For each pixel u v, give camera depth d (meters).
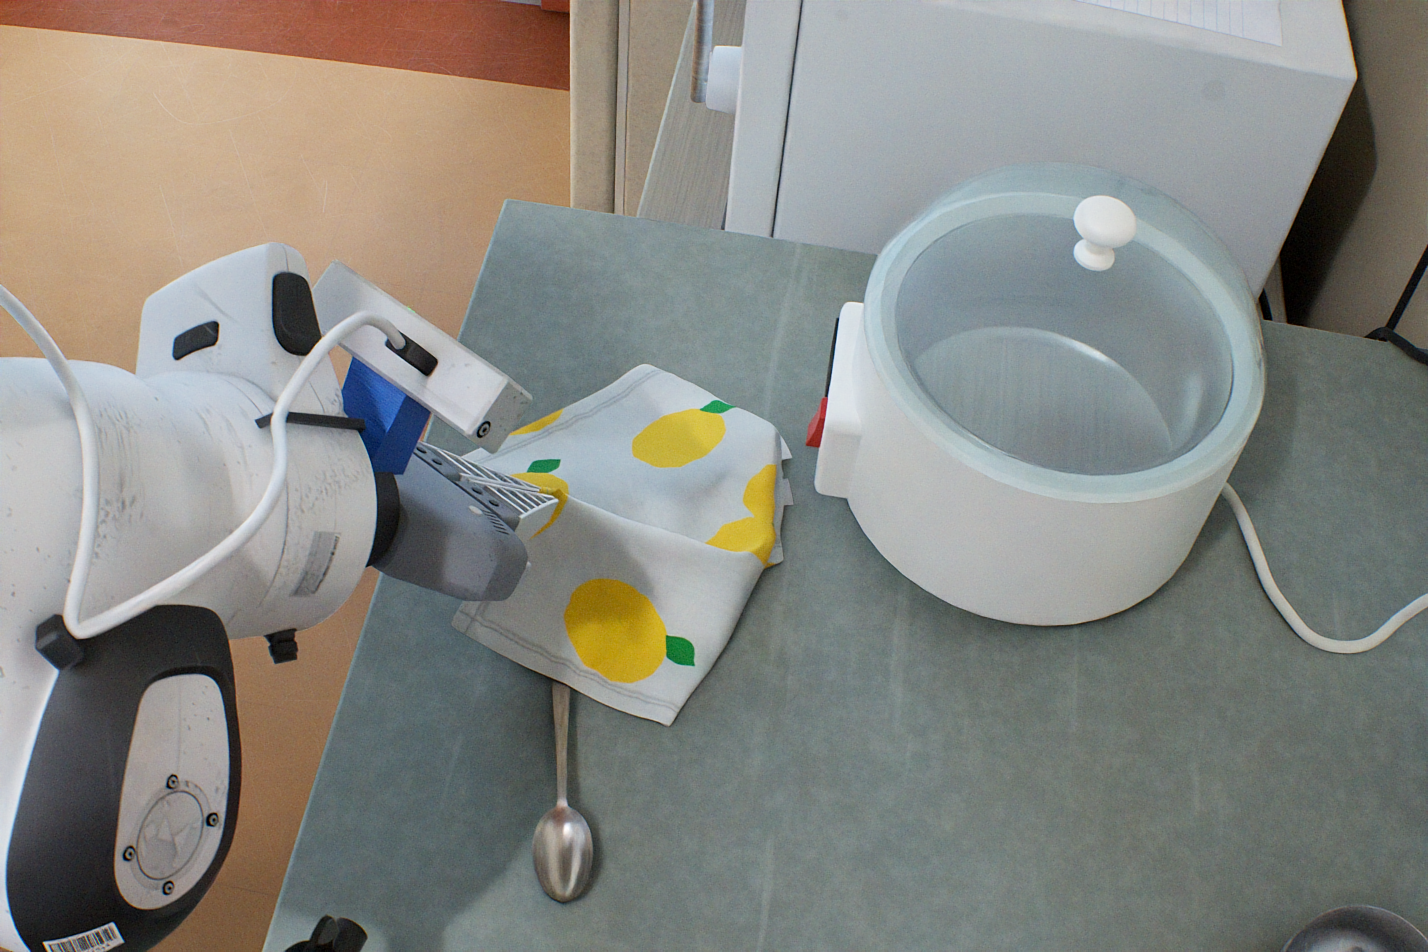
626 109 1.730
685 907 0.656
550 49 2.315
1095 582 0.700
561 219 0.891
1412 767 0.713
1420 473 0.819
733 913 0.656
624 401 0.812
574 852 0.666
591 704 0.711
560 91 2.259
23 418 0.408
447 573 0.583
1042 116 0.906
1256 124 0.883
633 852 0.670
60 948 0.427
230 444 0.478
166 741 0.436
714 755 0.699
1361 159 1.116
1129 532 0.671
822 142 0.949
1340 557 0.783
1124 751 0.711
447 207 2.106
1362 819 0.695
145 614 0.439
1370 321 1.055
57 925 0.421
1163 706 0.726
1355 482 0.812
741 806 0.685
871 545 0.771
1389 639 0.755
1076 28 0.854
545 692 0.713
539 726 0.703
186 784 0.446
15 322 1.948
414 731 0.697
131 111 2.193
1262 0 0.878
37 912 0.417
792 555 0.765
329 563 0.513
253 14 2.335
